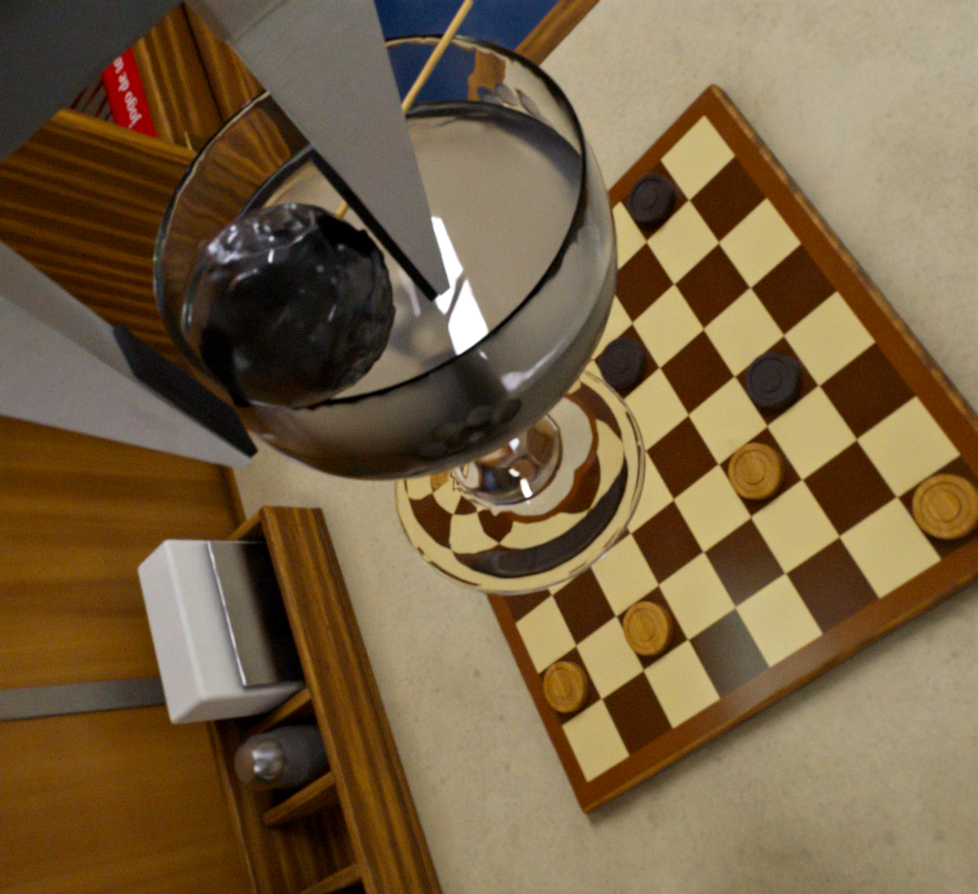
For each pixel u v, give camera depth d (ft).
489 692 2.168
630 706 1.871
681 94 1.990
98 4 0.331
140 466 2.805
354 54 0.470
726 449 1.791
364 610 2.465
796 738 1.700
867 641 1.593
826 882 1.642
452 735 2.228
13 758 2.146
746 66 1.897
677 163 1.923
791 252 1.745
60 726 2.251
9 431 2.587
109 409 0.533
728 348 1.809
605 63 2.128
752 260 1.794
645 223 1.938
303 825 2.425
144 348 0.568
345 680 2.348
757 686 1.706
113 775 2.268
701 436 1.828
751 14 1.901
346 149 0.504
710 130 1.880
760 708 1.706
